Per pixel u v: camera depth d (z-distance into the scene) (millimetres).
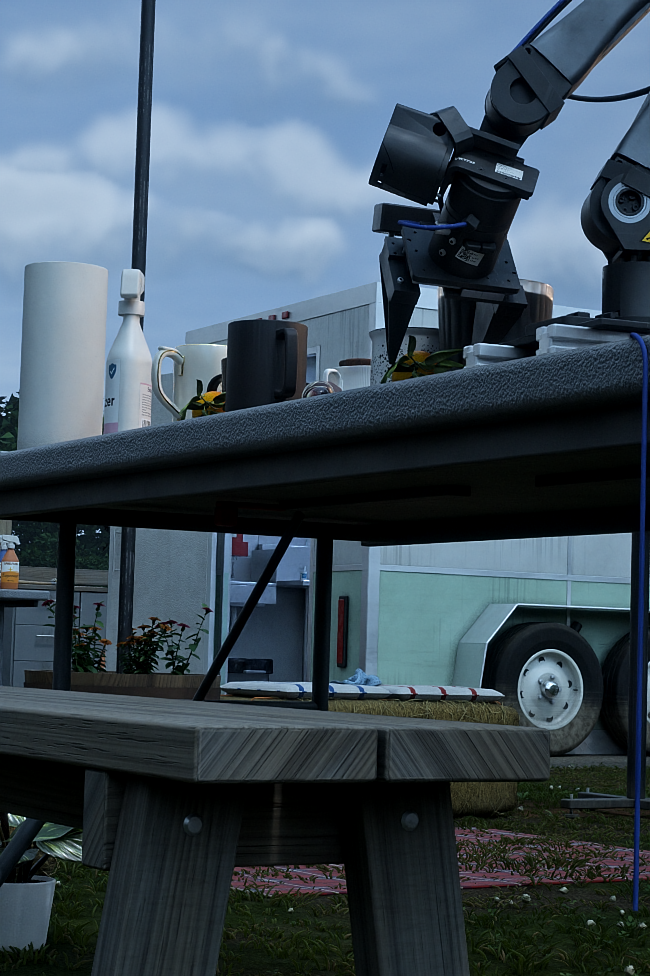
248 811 1531
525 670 10619
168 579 12033
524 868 4964
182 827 1460
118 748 1453
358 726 1423
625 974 3359
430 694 6428
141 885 1442
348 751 1413
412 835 1557
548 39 1828
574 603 11009
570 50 1828
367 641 10362
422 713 6368
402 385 1835
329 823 1566
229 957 3384
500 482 2372
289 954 3464
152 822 1448
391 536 3158
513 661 10512
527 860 4988
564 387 1625
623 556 11185
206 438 2159
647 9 1849
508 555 10816
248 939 3625
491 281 1884
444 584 10611
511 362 1696
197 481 2250
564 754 10922
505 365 1700
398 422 1838
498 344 1875
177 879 1456
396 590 10468
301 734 1395
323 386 2165
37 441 2863
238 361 2232
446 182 1829
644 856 5290
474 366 1837
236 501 2808
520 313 1912
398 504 2772
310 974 3125
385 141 1818
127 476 2408
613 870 4981
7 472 2640
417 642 10513
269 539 12530
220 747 1364
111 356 2749
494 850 5355
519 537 2893
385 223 1939
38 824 2853
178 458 2224
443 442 1834
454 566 10647
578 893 4497
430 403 1791
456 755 1458
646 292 1811
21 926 3365
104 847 1472
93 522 2921
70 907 3942
